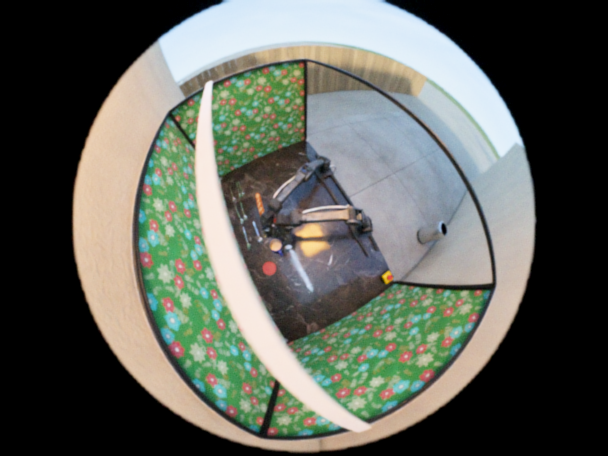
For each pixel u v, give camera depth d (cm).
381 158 232.1
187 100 42.6
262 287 91.3
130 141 19.9
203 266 48.4
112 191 13.3
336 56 200.0
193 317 28.0
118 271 11.4
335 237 101.7
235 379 21.8
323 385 28.3
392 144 246.8
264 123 93.4
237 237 102.1
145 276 18.3
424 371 12.4
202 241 56.1
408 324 40.2
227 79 47.0
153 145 29.7
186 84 122.8
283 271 94.9
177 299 26.1
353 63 228.9
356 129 256.7
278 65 51.9
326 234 102.4
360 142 243.6
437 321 28.3
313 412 14.0
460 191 217.1
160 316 16.6
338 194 111.9
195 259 45.2
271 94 72.0
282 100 80.4
